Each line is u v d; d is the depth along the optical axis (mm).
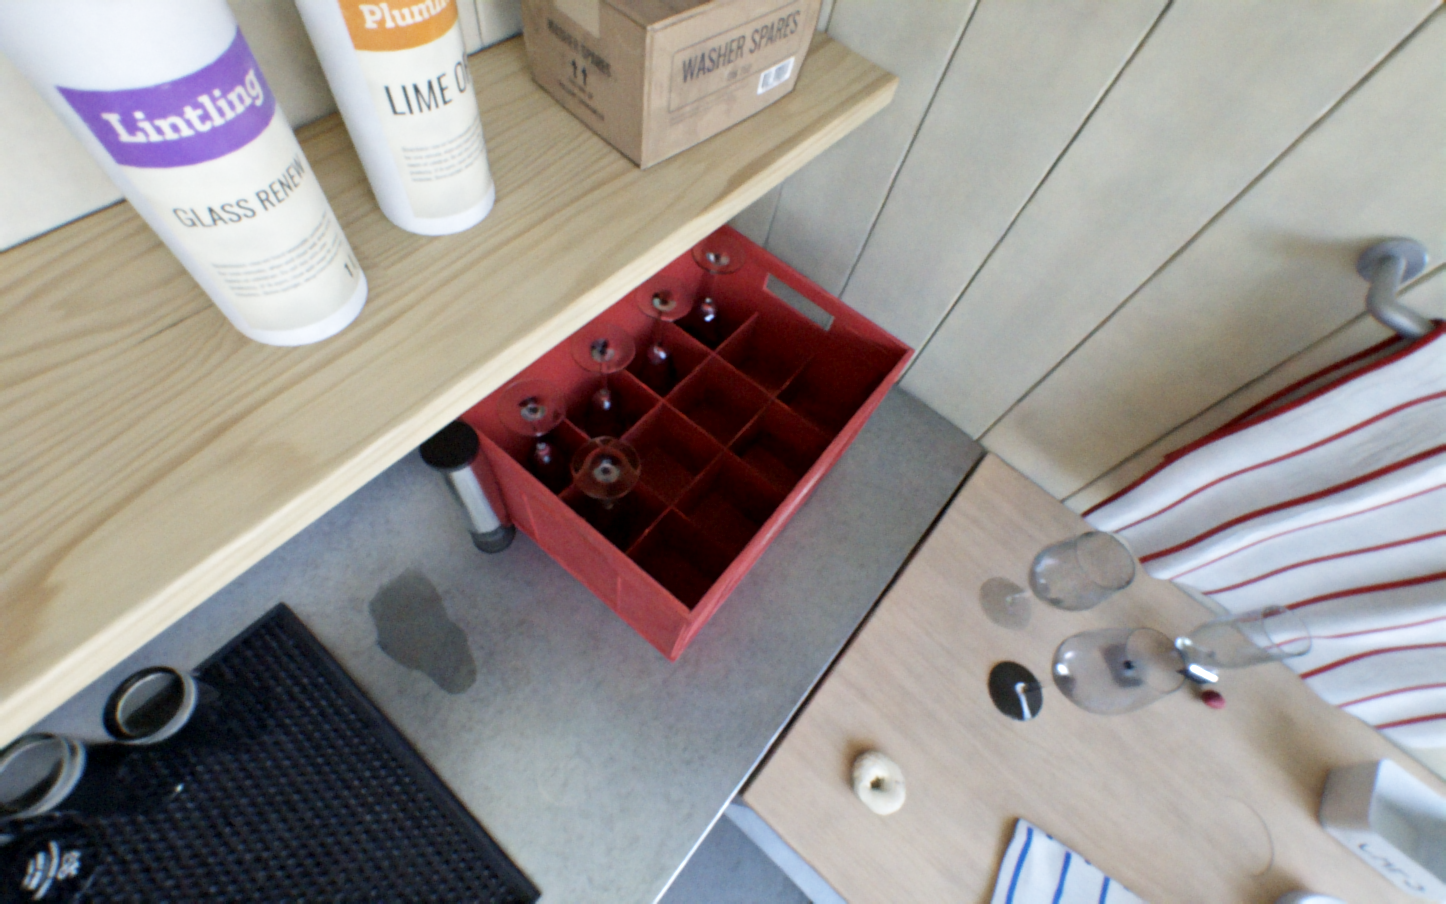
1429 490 511
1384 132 461
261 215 299
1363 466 526
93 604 294
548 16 459
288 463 339
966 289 782
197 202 280
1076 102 576
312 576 710
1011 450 901
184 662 652
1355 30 439
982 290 766
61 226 399
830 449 620
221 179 277
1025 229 683
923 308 843
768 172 516
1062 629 801
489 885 592
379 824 602
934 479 884
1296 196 516
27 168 369
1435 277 492
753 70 499
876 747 702
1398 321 461
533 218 452
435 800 618
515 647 702
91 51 222
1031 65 581
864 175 772
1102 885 659
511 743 656
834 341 765
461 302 407
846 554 811
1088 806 702
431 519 760
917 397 959
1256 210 539
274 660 659
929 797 685
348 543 733
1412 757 786
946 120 664
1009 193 669
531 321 407
